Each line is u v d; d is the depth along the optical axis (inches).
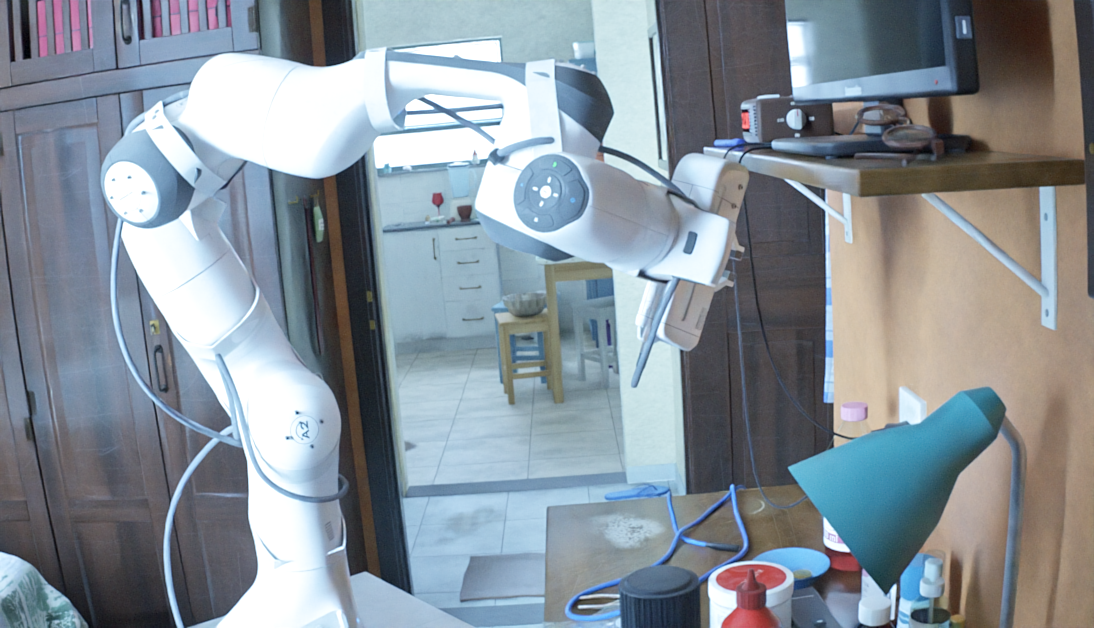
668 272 39.26
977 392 29.72
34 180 94.65
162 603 100.70
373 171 167.76
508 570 139.55
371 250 118.86
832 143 35.45
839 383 61.75
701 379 115.30
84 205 94.80
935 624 37.63
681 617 29.36
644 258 38.93
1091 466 29.12
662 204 38.83
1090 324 28.98
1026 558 34.26
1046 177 28.52
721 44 109.51
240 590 99.84
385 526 121.63
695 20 109.35
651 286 41.69
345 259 117.17
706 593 49.53
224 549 99.25
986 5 34.55
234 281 47.07
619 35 160.59
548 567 54.68
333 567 50.11
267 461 46.82
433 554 147.74
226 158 42.93
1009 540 30.53
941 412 29.91
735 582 43.50
